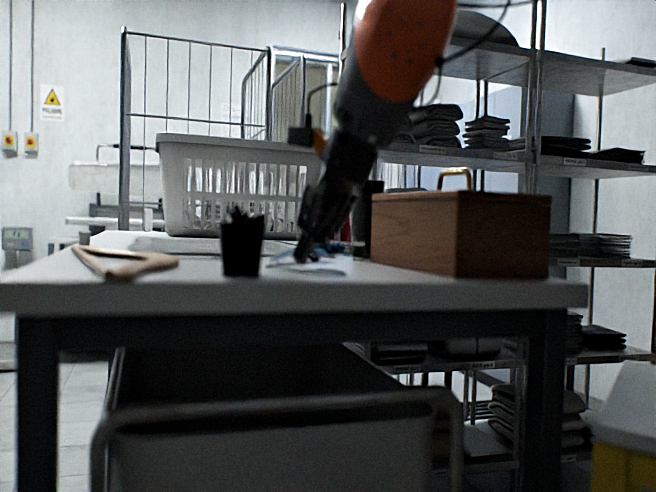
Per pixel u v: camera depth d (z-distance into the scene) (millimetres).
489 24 2199
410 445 847
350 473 817
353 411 1229
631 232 3326
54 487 620
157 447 728
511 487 2323
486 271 798
